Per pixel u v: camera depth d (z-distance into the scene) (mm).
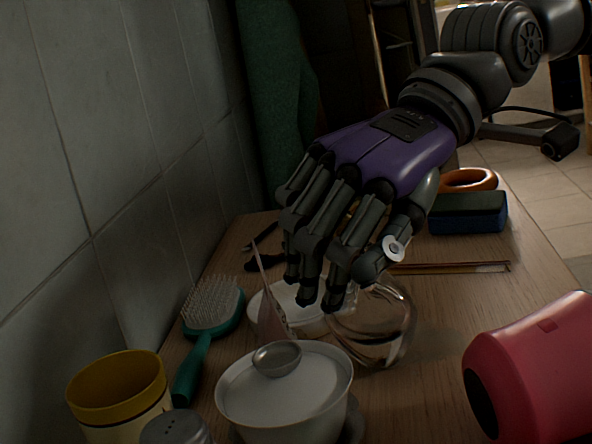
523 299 538
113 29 639
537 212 2505
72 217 492
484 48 429
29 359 395
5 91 426
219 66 1067
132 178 626
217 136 978
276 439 361
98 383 420
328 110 1888
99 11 610
